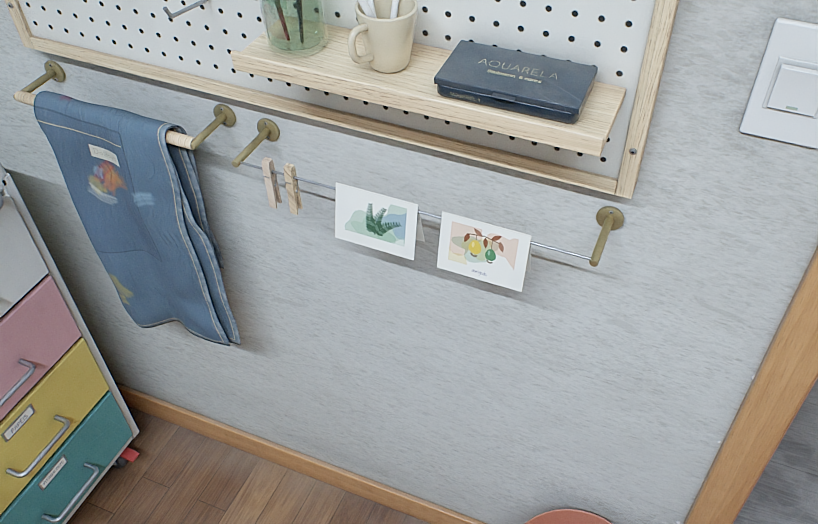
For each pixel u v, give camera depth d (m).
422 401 1.276
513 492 1.363
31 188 1.298
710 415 1.026
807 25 0.643
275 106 0.908
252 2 0.826
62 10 0.946
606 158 0.787
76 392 1.342
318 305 1.205
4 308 1.141
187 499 1.584
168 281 1.156
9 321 1.157
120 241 1.118
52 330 1.247
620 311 0.960
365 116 0.873
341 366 1.300
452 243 0.870
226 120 0.994
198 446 1.673
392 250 0.906
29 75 1.096
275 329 1.302
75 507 1.447
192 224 1.043
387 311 1.146
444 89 0.702
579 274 0.944
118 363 1.637
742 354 0.930
